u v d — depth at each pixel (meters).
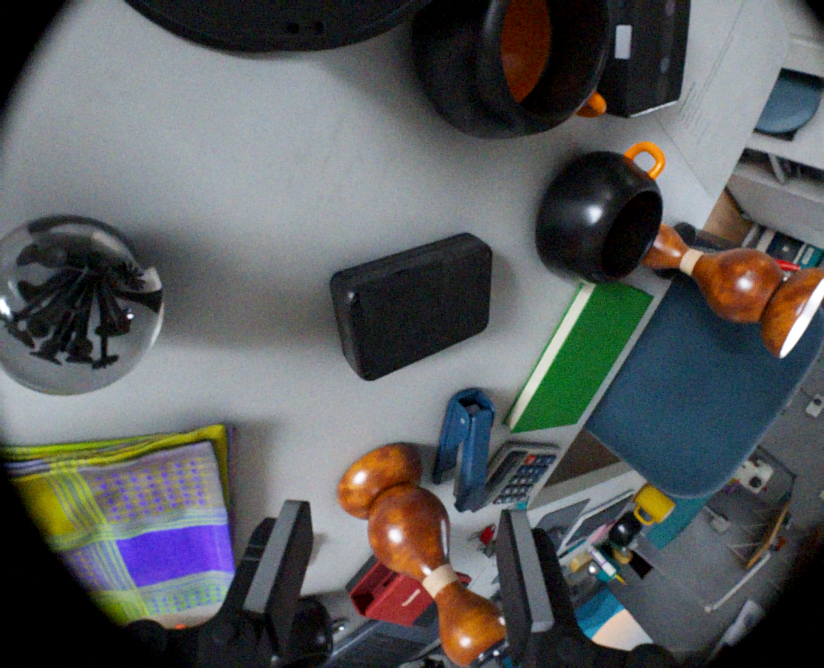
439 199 0.285
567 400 0.513
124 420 0.231
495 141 0.288
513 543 0.106
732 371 0.581
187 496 0.266
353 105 0.223
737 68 0.420
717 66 0.396
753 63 0.435
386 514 0.332
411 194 0.271
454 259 0.276
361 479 0.358
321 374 0.300
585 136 0.335
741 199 2.174
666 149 0.410
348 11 0.134
